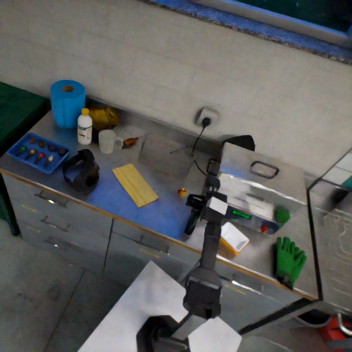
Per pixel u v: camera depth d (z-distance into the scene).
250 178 1.059
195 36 1.163
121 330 1.041
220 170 1.069
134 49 1.295
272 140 1.370
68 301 1.728
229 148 1.162
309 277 1.125
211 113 1.350
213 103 1.344
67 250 1.581
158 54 1.271
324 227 1.324
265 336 1.572
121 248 1.415
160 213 1.215
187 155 1.501
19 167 1.259
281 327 1.619
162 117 1.505
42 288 1.753
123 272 1.619
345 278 1.156
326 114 1.195
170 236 1.146
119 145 1.466
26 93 1.639
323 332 1.592
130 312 1.088
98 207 1.184
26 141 1.368
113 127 1.462
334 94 1.130
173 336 0.879
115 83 1.460
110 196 1.233
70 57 1.446
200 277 0.772
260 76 1.183
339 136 1.241
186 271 1.341
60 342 1.578
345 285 1.134
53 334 1.598
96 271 1.759
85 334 1.624
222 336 1.085
